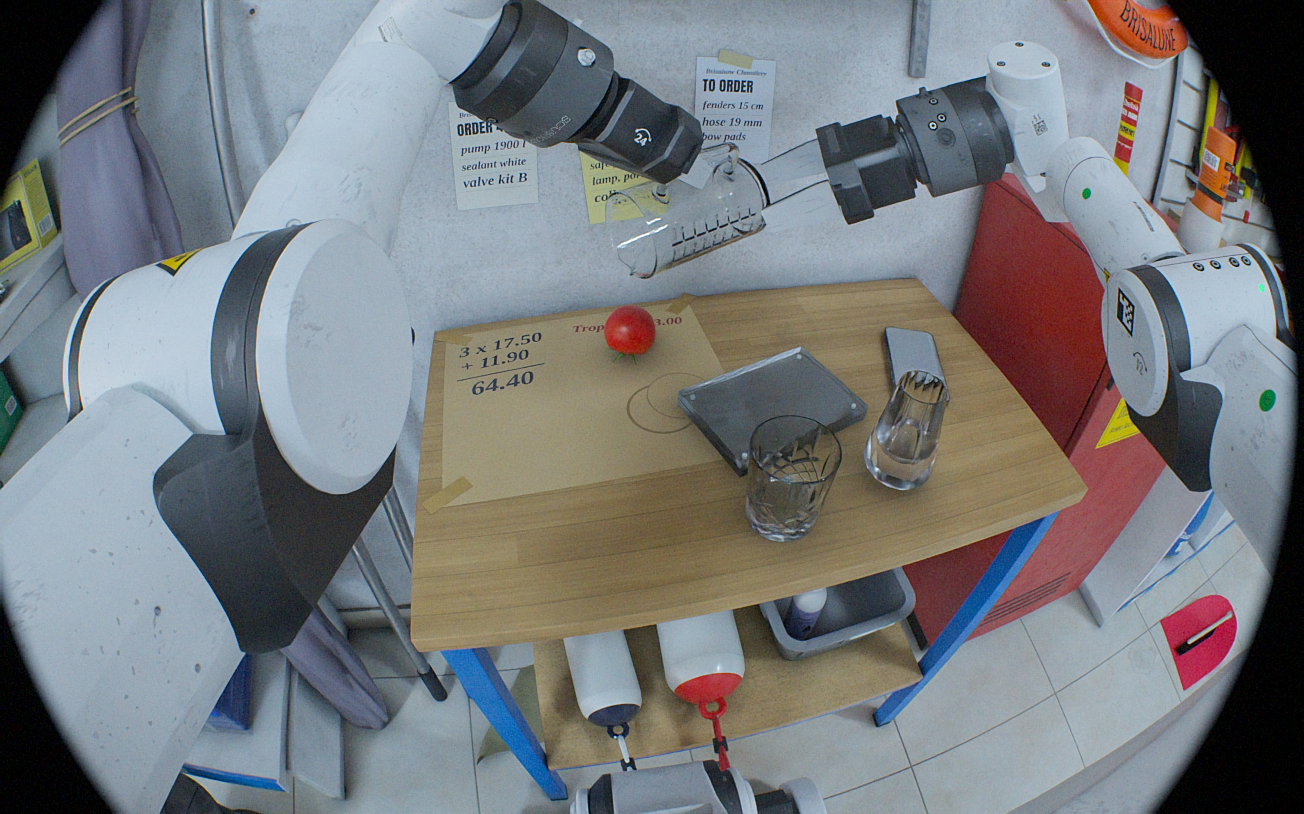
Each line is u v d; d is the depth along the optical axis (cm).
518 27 31.0
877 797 98.2
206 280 13.1
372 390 16.8
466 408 71.5
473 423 69.6
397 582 123.4
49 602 6.9
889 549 54.7
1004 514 56.4
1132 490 90.1
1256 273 16.9
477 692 60.6
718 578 53.7
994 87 37.4
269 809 92.0
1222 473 16.8
